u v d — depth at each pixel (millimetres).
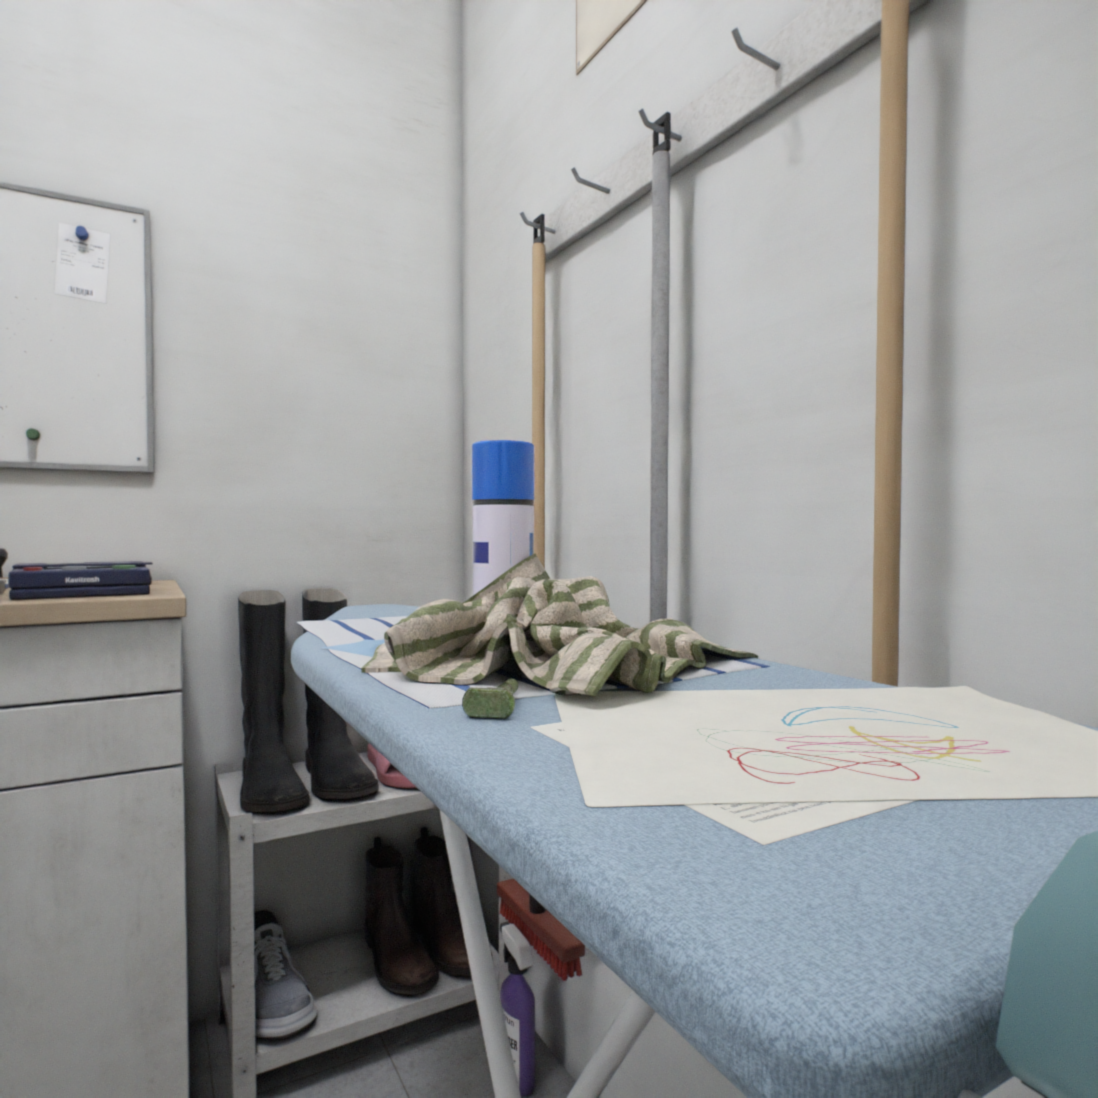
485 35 1567
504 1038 651
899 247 658
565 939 1202
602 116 1175
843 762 345
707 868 238
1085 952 144
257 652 1380
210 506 1449
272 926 1419
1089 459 576
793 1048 164
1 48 1268
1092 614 576
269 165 1487
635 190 1070
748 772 331
